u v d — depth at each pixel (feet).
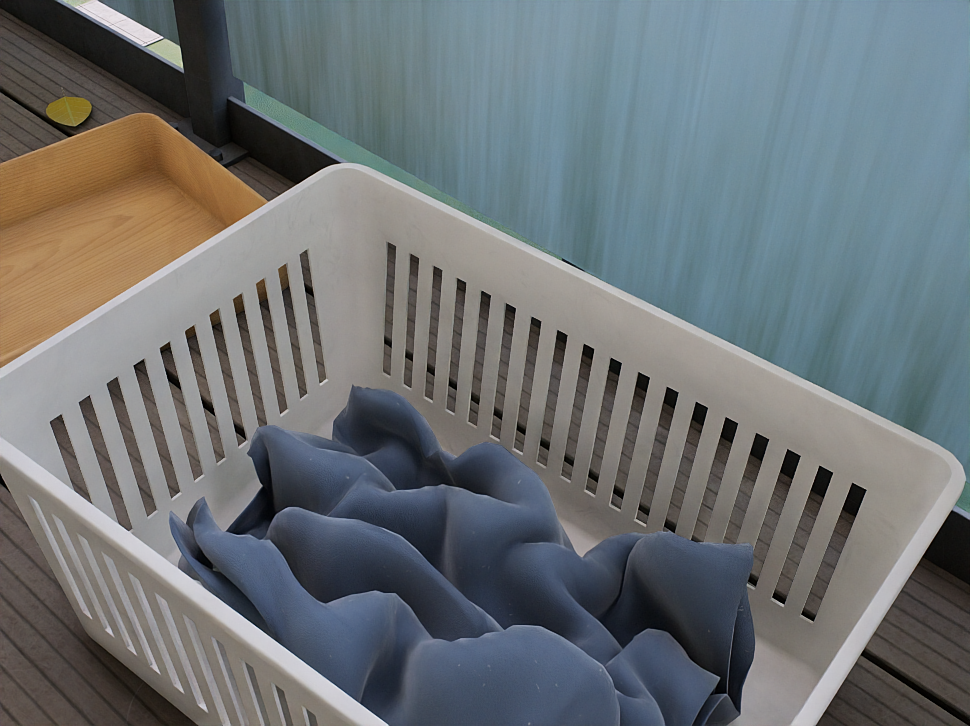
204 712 2.223
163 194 3.596
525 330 2.512
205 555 2.182
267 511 2.618
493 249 2.457
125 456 2.407
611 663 2.163
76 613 2.413
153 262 3.357
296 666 1.685
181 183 3.586
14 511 2.705
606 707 1.994
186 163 3.501
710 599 2.146
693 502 2.447
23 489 2.077
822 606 2.363
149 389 3.006
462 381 2.717
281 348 2.677
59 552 2.356
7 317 3.165
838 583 2.309
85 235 3.435
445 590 2.207
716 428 2.314
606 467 2.557
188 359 2.448
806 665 2.465
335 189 2.616
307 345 2.749
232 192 3.356
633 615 2.363
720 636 2.164
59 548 2.169
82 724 2.325
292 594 2.129
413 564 2.225
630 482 2.533
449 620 2.213
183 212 3.534
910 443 2.058
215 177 3.396
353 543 2.251
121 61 4.029
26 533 2.660
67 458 2.827
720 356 2.224
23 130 3.847
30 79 4.078
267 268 2.537
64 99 3.960
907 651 2.518
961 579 2.658
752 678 2.447
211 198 3.474
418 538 2.423
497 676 1.969
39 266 3.325
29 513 2.153
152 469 2.486
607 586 2.329
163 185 3.630
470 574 2.315
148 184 3.631
